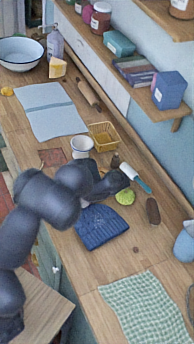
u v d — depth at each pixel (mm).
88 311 1351
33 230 967
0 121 1994
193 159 1608
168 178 1790
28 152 1862
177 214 1716
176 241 1519
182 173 1712
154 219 1623
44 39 2513
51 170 1799
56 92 2232
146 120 1881
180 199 1742
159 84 1452
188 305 1407
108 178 1346
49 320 1384
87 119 2102
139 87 1585
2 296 1045
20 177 1010
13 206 2700
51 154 1870
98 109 2122
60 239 1542
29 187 996
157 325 1349
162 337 1321
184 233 1455
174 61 1550
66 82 2323
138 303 1396
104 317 1344
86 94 2194
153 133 1852
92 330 1328
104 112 2166
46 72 2370
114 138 1959
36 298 1435
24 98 2149
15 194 1001
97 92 2279
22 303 1074
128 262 1511
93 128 2055
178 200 1760
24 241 970
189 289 1453
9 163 2482
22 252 996
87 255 1508
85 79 2374
